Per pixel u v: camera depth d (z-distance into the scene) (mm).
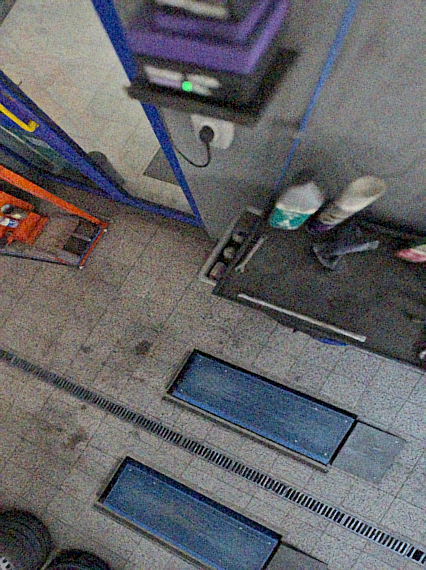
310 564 1337
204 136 416
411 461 1329
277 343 1486
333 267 509
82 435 1597
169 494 1459
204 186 746
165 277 1626
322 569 1332
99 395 1608
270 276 563
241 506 1423
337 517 1353
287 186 389
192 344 1557
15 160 1573
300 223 509
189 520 1429
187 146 553
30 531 1488
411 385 1365
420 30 218
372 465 1344
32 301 1745
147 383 1572
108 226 1722
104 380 1613
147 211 1692
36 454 1627
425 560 1278
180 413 1524
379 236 539
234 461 1455
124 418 1572
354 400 1397
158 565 1454
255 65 232
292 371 1459
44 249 1774
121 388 1592
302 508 1379
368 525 1329
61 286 1725
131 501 1485
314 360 1448
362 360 1412
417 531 1294
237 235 757
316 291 546
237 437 1464
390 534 1309
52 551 1548
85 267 1714
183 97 281
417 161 363
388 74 262
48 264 1757
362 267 538
